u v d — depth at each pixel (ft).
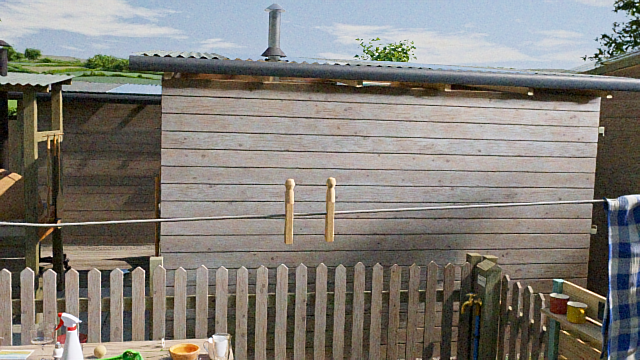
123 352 9.066
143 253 27.116
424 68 14.716
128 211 28.514
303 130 14.750
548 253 16.362
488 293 12.101
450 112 15.432
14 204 17.592
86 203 28.115
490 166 15.788
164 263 14.422
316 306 12.624
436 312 15.909
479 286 12.329
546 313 9.774
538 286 16.405
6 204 17.435
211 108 14.279
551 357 10.137
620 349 3.839
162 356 9.389
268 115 14.552
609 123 19.302
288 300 12.560
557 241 16.378
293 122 14.684
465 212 15.782
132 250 27.658
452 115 15.450
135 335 11.966
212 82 14.226
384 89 15.042
